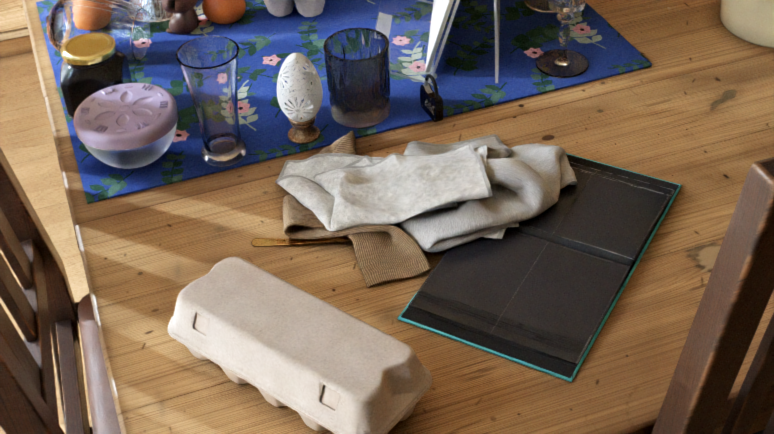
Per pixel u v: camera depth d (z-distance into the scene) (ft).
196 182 4.217
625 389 3.337
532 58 4.801
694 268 3.741
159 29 5.116
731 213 3.957
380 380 3.058
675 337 3.496
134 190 4.177
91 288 3.779
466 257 3.778
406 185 3.937
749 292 2.554
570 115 4.471
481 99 4.568
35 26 5.205
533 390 3.347
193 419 3.309
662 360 3.422
